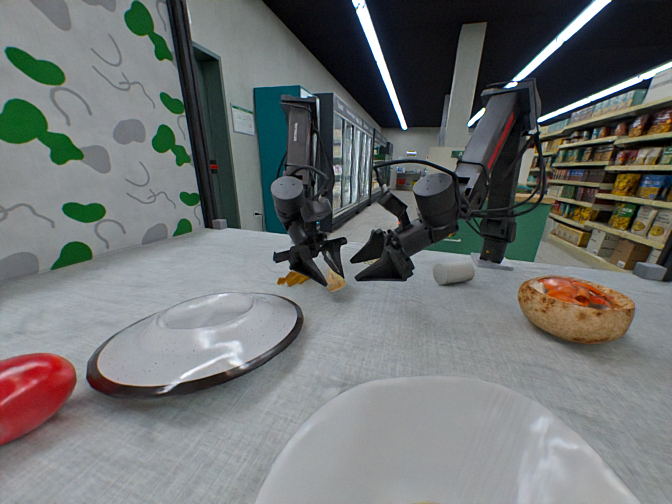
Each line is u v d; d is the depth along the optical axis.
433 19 3.181
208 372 0.260
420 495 0.193
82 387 0.285
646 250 2.470
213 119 2.643
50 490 0.196
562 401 0.288
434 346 0.370
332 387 0.296
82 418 0.251
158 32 0.736
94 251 0.649
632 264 2.539
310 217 0.439
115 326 0.390
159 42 0.742
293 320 0.371
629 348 0.381
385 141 8.275
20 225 0.521
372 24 3.242
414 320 0.432
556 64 4.360
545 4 2.824
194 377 0.253
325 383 0.301
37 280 0.526
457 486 0.196
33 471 0.207
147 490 0.198
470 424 0.221
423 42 3.763
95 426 0.244
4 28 0.473
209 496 0.196
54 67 0.541
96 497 0.193
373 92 6.346
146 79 0.720
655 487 0.211
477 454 0.208
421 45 3.856
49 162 0.551
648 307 0.503
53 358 0.244
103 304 0.448
